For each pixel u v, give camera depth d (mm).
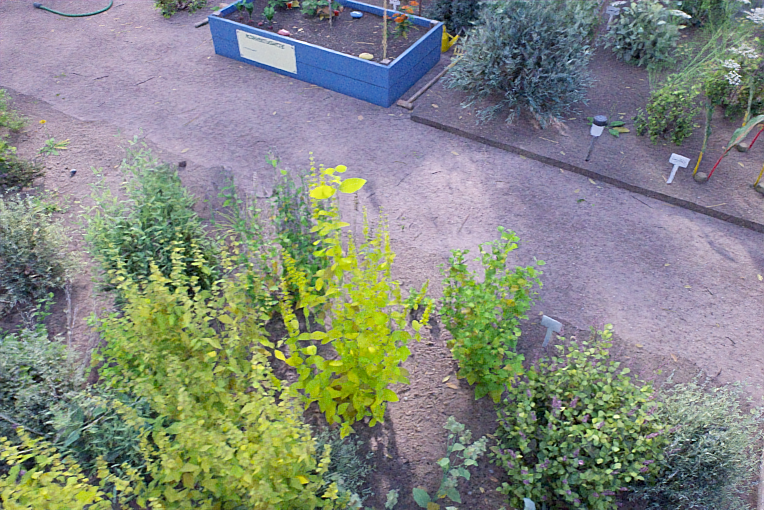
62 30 3793
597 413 1621
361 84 3145
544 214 2547
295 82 3343
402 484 1684
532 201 2610
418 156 2843
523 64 2913
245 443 1162
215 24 3429
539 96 2832
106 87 3282
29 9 4024
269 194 2623
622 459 1507
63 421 1689
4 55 3541
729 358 2015
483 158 2838
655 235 2457
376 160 2816
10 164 2640
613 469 1515
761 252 2392
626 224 2506
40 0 4134
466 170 2768
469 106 3110
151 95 3225
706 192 2606
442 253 2367
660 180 2669
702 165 2752
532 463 1650
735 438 1456
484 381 1795
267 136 2953
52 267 2173
